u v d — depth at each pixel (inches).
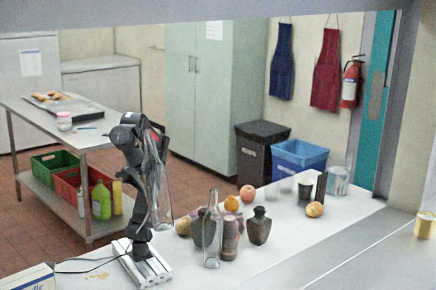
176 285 63.85
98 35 244.97
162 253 70.98
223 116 172.23
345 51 148.42
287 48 163.08
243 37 163.10
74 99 148.06
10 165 193.28
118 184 137.04
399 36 79.68
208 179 184.90
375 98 133.26
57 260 131.47
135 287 63.25
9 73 193.14
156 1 45.81
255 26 165.35
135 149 57.75
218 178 186.01
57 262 130.58
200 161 188.61
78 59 235.31
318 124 162.46
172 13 48.23
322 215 83.31
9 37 189.24
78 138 120.68
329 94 154.15
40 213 156.28
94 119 136.13
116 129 56.17
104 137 121.85
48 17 39.86
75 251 135.85
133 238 64.73
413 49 77.81
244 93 171.21
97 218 133.09
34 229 146.68
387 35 126.69
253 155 165.33
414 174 82.41
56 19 40.71
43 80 203.17
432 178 82.73
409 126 81.20
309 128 165.79
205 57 172.71
